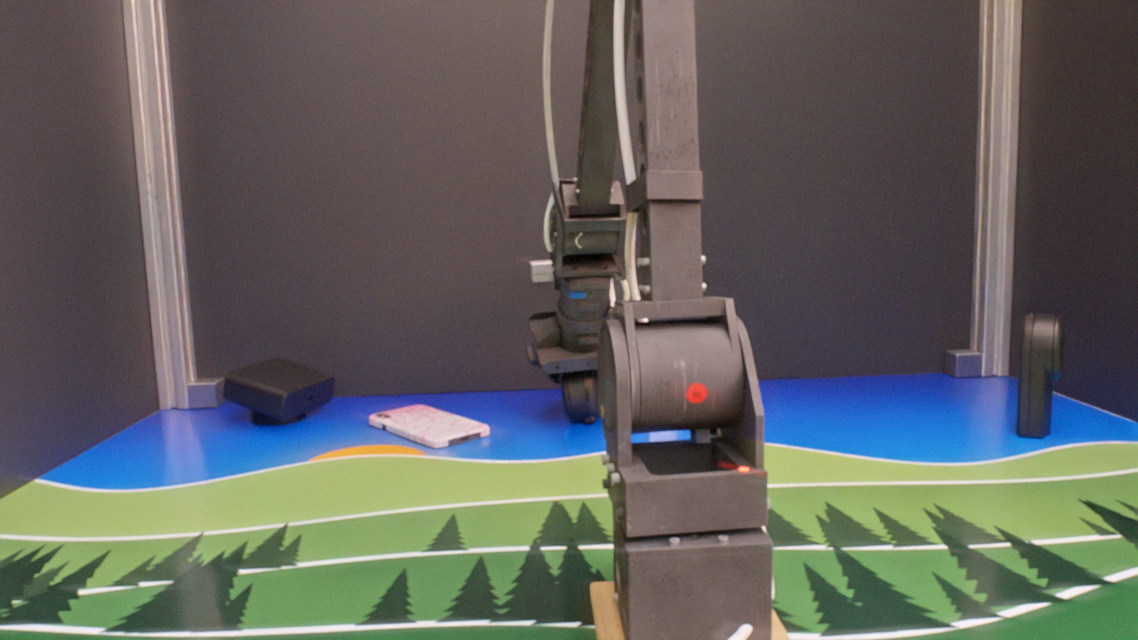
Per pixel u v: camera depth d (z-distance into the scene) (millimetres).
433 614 540
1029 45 1101
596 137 761
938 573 575
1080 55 998
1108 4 945
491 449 904
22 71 838
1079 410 986
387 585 584
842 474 788
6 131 809
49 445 864
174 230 1103
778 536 649
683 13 486
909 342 1207
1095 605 522
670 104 488
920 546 621
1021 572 572
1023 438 882
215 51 1105
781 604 540
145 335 1092
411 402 1132
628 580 455
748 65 1143
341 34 1110
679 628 460
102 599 571
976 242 1183
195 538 676
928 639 490
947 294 1201
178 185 1120
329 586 584
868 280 1192
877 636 496
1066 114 1030
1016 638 487
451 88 1127
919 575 574
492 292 1166
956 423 948
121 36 1050
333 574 603
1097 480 747
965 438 890
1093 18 971
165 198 1088
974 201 1185
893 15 1144
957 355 1174
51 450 868
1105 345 974
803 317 1194
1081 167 1005
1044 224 1084
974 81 1162
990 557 598
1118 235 945
